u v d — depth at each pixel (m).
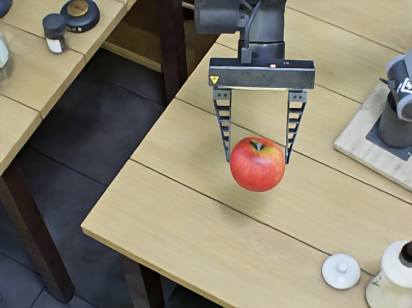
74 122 2.095
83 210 1.945
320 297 1.062
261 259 1.097
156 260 1.100
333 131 1.214
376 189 1.155
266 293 1.068
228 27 0.900
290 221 1.129
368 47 1.309
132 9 1.967
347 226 1.122
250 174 0.950
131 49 2.125
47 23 1.263
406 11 1.354
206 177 1.174
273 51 0.911
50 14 1.274
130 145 2.049
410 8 1.358
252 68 0.865
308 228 1.122
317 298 1.062
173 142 1.210
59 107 2.125
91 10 1.339
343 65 1.288
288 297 1.064
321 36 1.324
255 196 1.153
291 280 1.078
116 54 2.225
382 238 1.109
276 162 0.949
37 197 1.968
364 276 1.077
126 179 1.175
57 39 1.314
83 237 1.903
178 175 1.177
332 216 1.132
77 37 1.337
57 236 1.905
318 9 1.360
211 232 1.122
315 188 1.158
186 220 1.134
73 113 2.112
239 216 1.136
